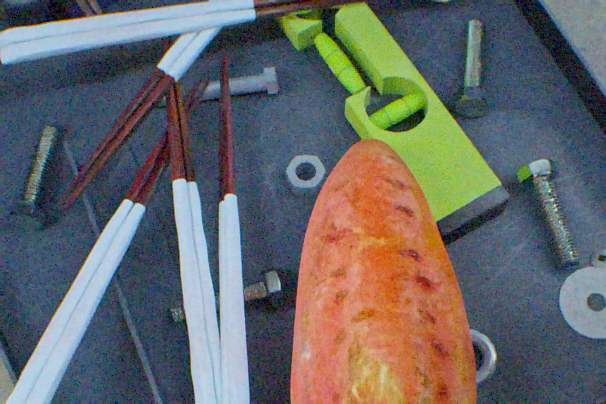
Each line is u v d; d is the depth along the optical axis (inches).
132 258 24.02
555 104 24.98
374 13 25.59
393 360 19.68
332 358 20.42
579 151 24.69
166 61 23.70
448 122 23.96
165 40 24.11
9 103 25.12
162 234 24.16
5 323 23.83
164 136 23.89
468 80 24.53
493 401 23.32
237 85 24.69
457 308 20.99
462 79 25.14
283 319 23.79
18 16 24.17
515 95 25.04
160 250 24.06
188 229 23.07
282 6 24.06
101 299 23.93
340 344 20.32
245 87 24.71
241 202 24.44
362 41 24.40
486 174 23.69
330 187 22.13
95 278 22.18
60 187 24.58
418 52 25.32
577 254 23.72
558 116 24.90
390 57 24.31
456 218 23.46
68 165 24.71
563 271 24.00
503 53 25.31
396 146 23.82
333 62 24.53
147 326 23.65
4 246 24.26
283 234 24.25
